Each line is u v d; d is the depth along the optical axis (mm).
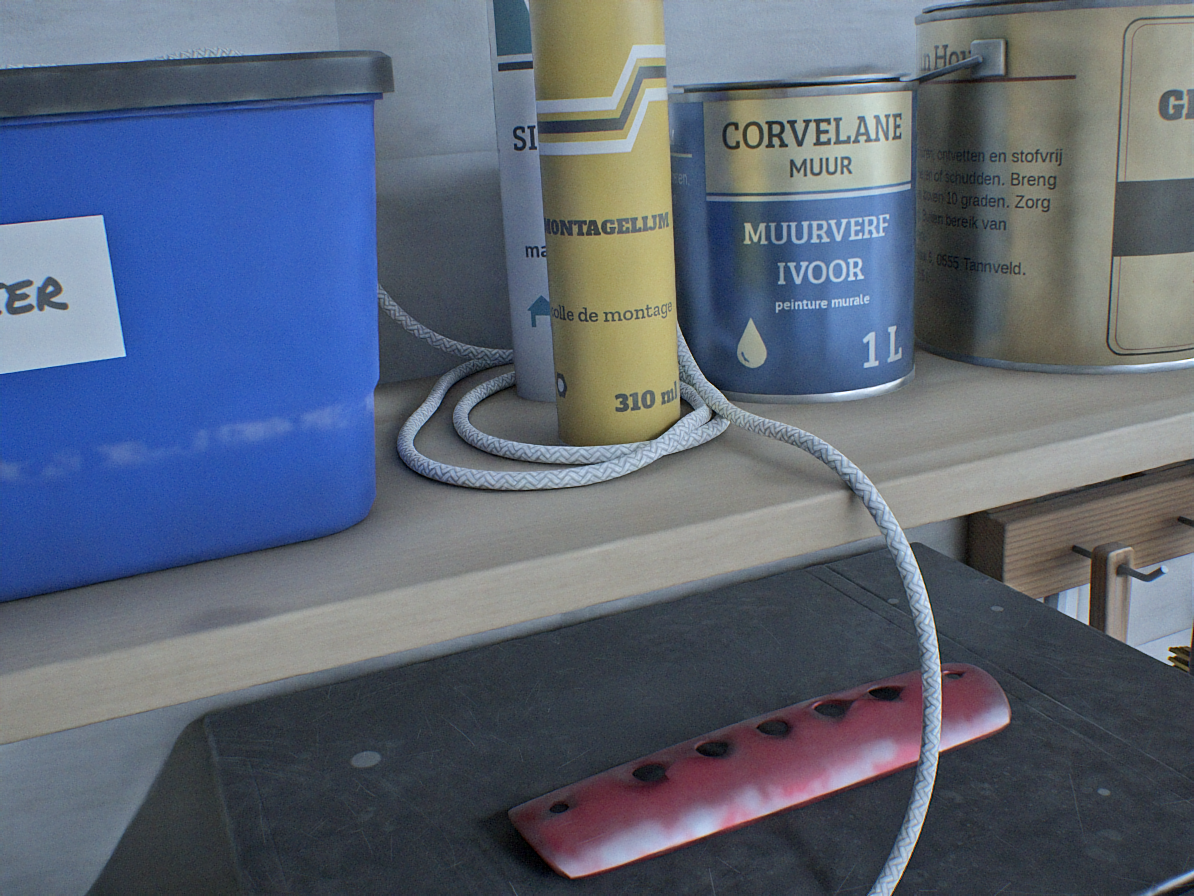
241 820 488
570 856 441
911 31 671
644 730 541
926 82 556
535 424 497
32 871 576
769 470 421
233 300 339
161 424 340
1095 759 495
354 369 365
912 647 603
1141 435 449
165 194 322
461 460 454
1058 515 750
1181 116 492
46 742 565
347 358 362
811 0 640
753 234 489
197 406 343
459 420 487
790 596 672
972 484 419
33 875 577
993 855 438
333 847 467
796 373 501
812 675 581
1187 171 499
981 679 538
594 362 437
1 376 318
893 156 488
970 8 514
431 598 342
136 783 588
